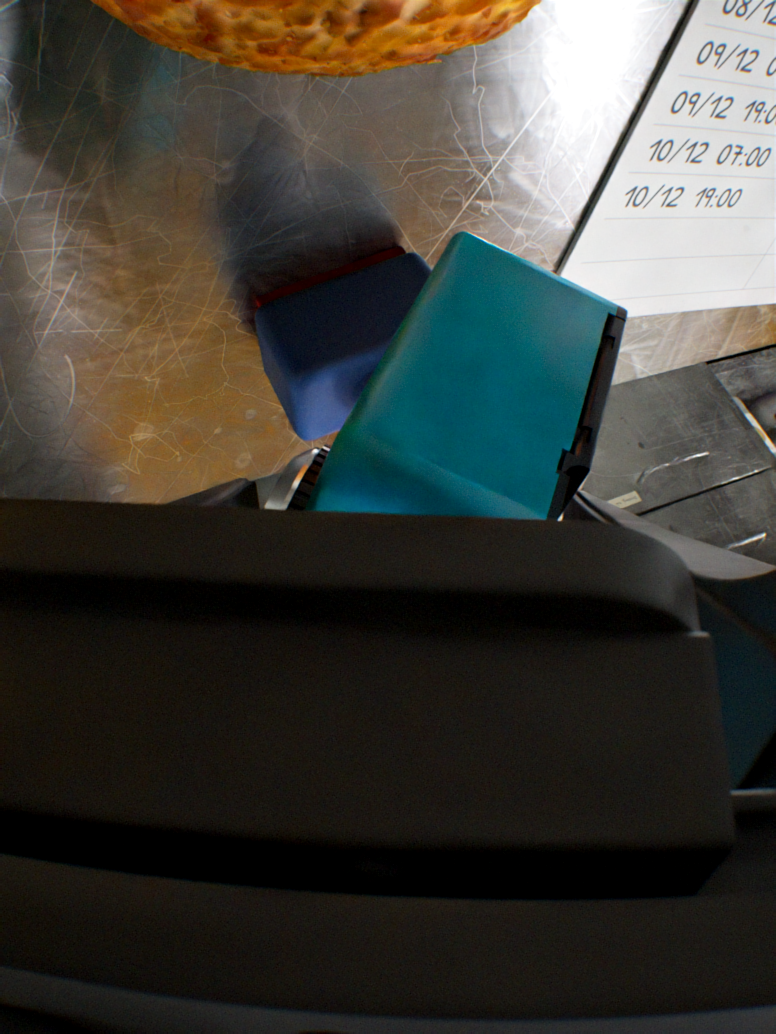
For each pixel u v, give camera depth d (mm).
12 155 191
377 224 260
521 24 222
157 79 193
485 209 273
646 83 256
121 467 294
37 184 200
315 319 253
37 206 205
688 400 1945
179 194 222
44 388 252
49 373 249
